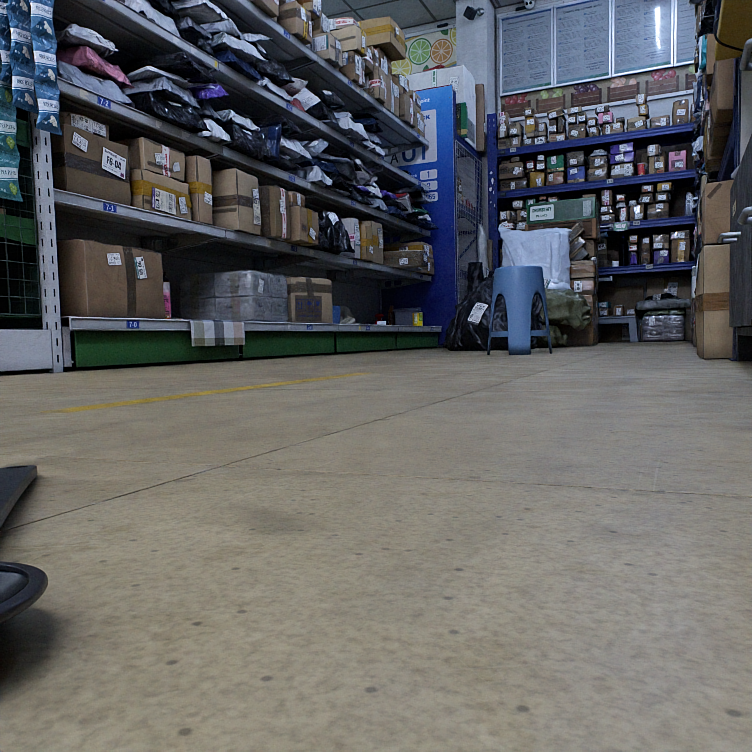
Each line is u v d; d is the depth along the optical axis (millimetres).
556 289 4406
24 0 1980
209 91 2818
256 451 474
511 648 165
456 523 277
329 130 3913
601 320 5832
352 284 5222
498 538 255
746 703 139
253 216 3146
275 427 606
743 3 1380
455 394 910
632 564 223
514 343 2805
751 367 1385
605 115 5680
